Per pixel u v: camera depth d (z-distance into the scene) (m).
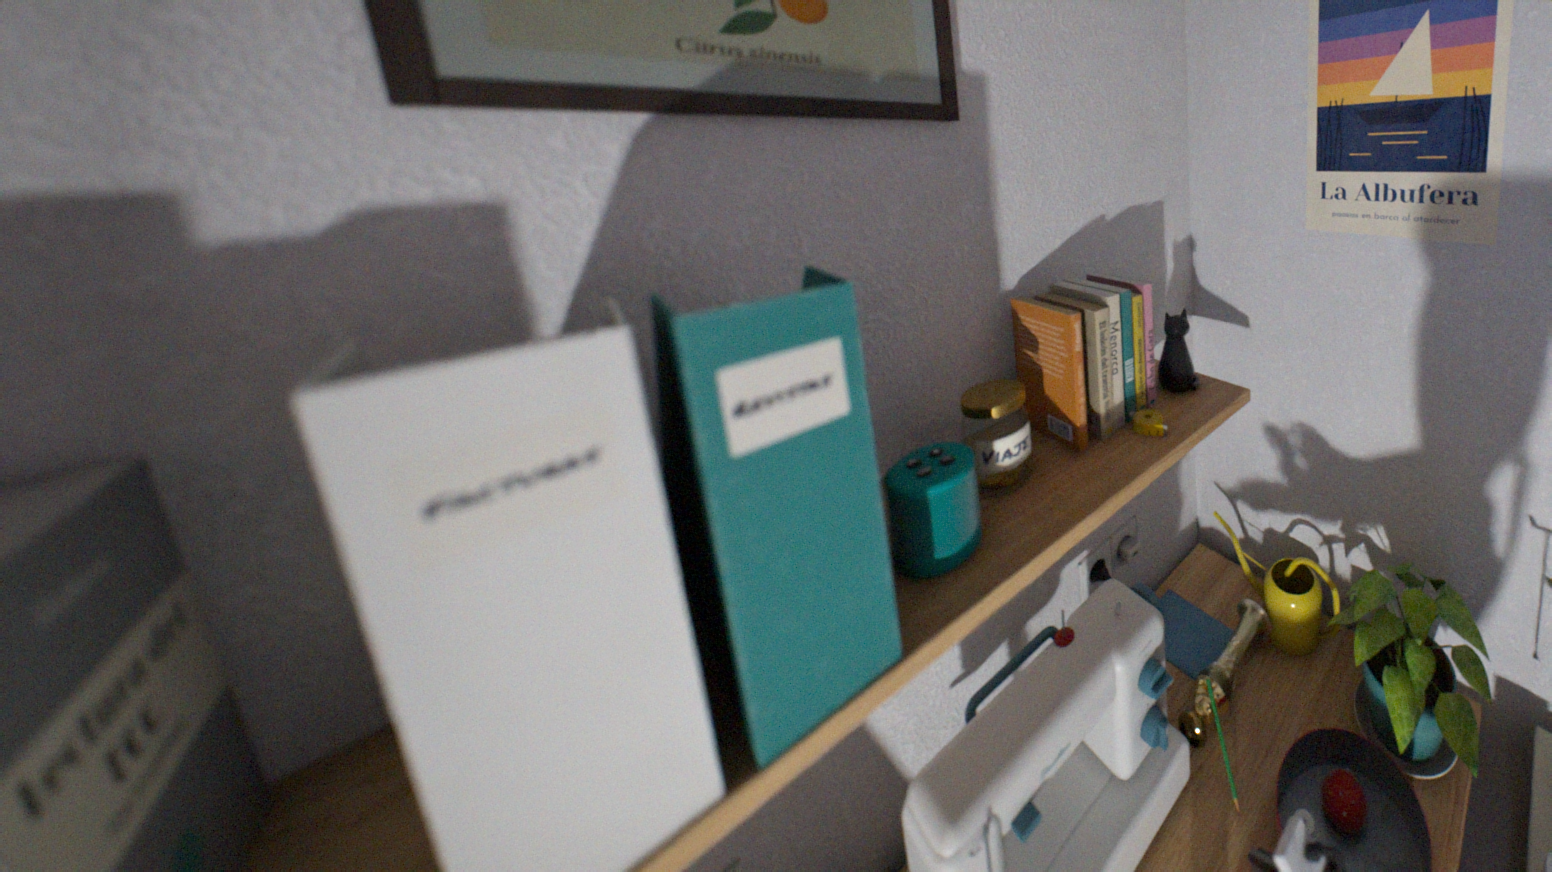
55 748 0.210
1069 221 0.821
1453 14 0.730
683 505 0.387
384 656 0.215
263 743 0.324
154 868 0.238
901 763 0.663
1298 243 0.935
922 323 0.642
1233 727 0.798
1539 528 0.753
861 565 0.366
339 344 0.334
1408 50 0.774
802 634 0.338
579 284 0.414
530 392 0.241
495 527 0.236
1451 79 0.743
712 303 0.480
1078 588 0.900
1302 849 0.452
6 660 0.200
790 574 0.330
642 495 0.274
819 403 0.337
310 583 0.332
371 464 0.210
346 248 0.334
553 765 0.256
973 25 0.667
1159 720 0.677
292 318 0.321
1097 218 0.870
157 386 0.291
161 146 0.287
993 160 0.704
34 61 0.262
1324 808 0.680
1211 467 1.148
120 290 0.282
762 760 0.325
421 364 0.359
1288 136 0.918
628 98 0.415
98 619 0.237
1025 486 0.593
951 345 0.675
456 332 0.369
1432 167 0.776
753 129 0.495
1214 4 0.977
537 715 0.250
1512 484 0.768
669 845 0.291
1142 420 0.701
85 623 0.231
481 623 0.235
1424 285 0.807
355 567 0.209
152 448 0.291
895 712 0.651
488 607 0.236
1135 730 0.670
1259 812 0.696
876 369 0.602
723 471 0.299
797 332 0.324
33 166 0.264
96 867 0.215
